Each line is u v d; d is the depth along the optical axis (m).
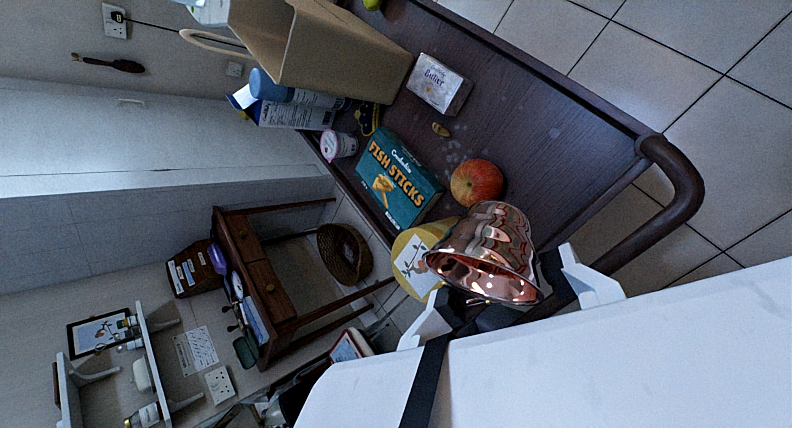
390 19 0.532
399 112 0.551
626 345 0.067
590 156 0.348
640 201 0.856
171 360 1.197
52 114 1.182
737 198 0.707
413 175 0.506
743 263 0.715
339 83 0.448
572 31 0.909
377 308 1.845
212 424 4.266
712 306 0.061
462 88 0.426
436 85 0.442
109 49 1.373
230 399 1.198
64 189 0.977
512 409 0.073
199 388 1.174
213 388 1.164
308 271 1.897
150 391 1.030
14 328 1.018
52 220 1.001
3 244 0.948
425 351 0.110
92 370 1.048
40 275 1.112
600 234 0.945
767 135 0.654
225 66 1.784
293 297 1.707
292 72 0.387
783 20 0.608
